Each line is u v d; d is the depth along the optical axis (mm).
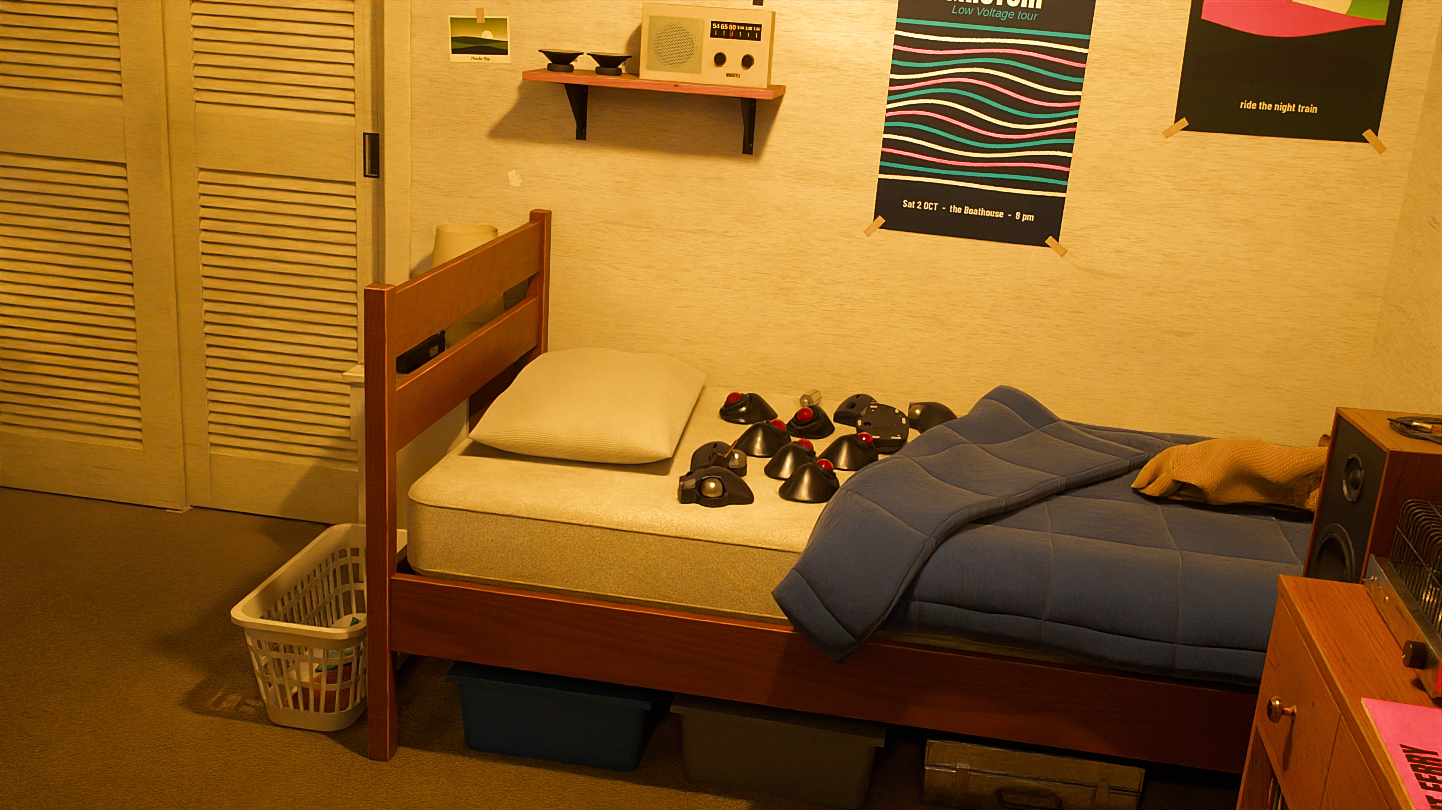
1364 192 2999
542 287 3322
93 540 3549
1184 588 2312
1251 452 2573
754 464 2783
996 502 2494
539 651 2539
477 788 2587
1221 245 3080
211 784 2543
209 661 2983
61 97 3497
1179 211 3076
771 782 2615
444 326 2715
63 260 3619
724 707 2590
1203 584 2317
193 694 2847
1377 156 2975
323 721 2722
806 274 3259
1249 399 3162
